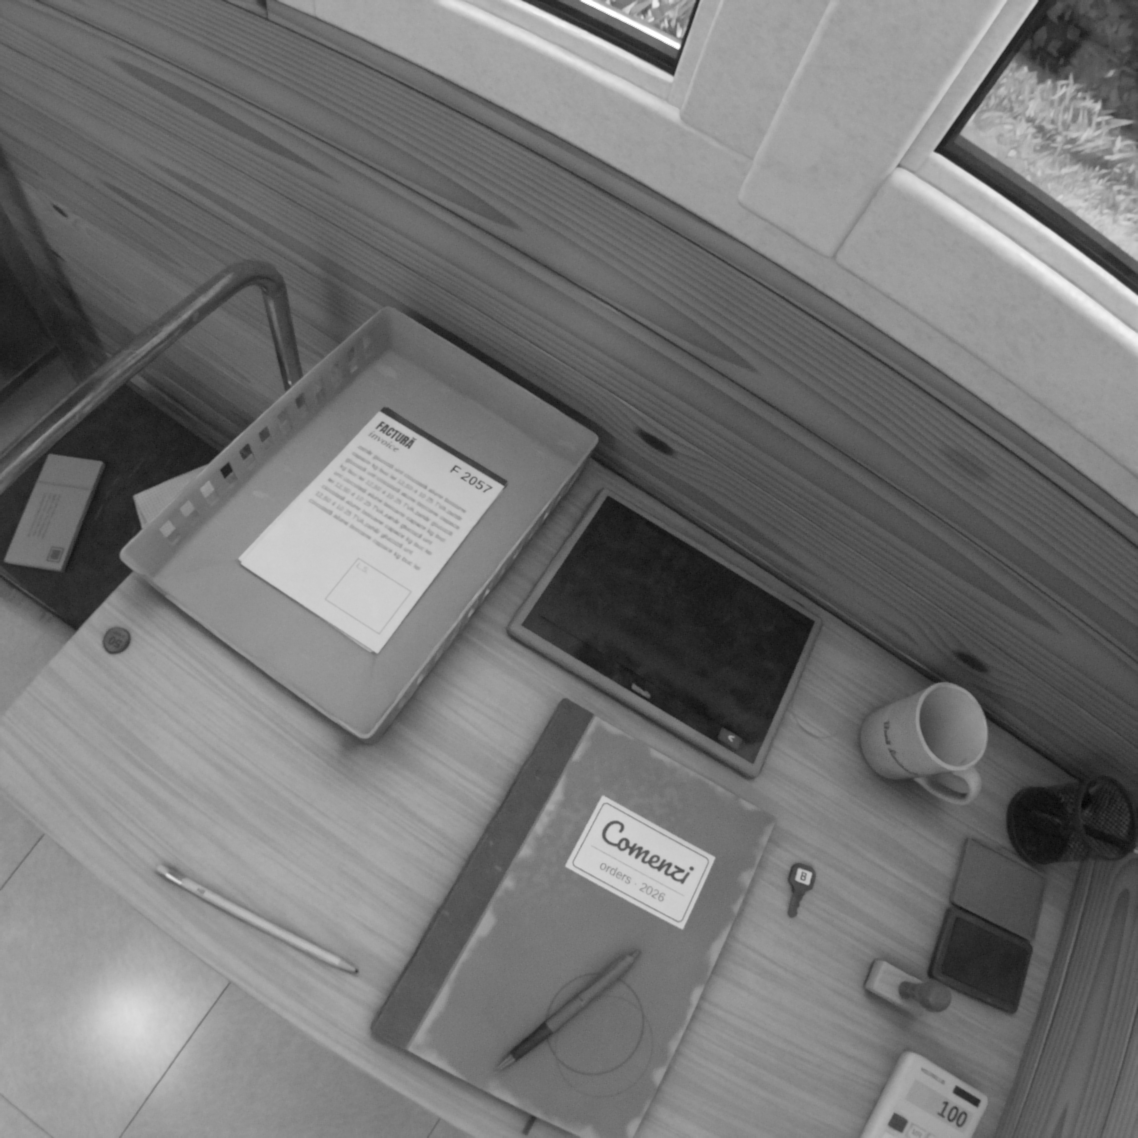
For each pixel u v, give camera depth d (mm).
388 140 529
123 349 530
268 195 664
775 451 586
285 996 467
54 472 1136
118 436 1207
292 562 597
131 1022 961
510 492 680
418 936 508
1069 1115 491
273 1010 461
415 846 535
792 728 650
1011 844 650
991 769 680
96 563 1107
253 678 558
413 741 568
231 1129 932
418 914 514
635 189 457
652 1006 505
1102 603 511
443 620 613
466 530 648
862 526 599
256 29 495
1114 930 583
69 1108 878
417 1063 469
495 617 629
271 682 560
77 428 1193
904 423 491
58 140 785
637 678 620
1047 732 679
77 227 961
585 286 552
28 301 1105
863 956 574
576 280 552
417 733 572
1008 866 637
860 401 498
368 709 567
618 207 476
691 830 570
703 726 616
